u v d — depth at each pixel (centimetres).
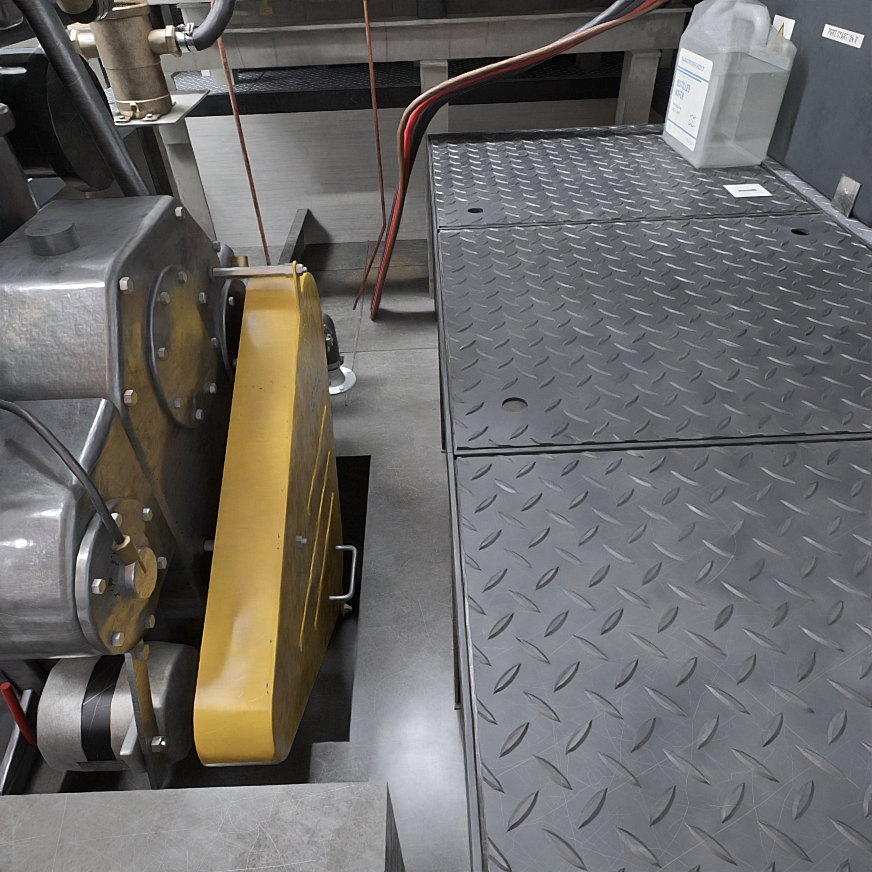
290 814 48.8
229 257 100.2
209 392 79.0
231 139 183.3
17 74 79.2
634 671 41.0
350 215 198.6
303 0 169.0
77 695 63.1
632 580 46.4
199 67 137.9
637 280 82.2
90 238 63.1
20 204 71.9
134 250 62.3
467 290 81.8
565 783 35.9
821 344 69.2
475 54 137.4
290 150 185.6
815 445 56.9
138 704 57.6
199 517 75.8
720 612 44.1
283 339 82.5
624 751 37.2
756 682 40.2
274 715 63.2
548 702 39.7
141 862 46.6
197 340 74.1
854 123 92.2
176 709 65.1
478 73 122.2
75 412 56.8
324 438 98.5
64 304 57.9
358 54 136.9
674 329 72.7
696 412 60.9
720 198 102.7
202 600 77.2
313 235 202.6
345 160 187.8
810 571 46.4
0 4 69.5
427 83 138.6
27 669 70.5
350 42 135.4
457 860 71.8
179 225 73.4
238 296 90.9
